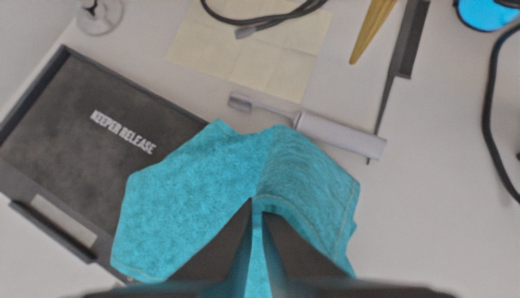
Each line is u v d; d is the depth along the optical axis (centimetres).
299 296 5.9
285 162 15.6
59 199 28.6
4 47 36.5
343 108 28.7
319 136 26.4
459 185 25.8
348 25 31.0
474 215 25.1
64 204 28.4
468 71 28.4
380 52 29.9
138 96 30.6
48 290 70.6
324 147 27.9
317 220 11.8
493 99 27.5
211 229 24.1
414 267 24.5
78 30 34.3
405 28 29.9
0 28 35.1
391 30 30.4
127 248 24.3
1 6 34.1
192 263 7.4
